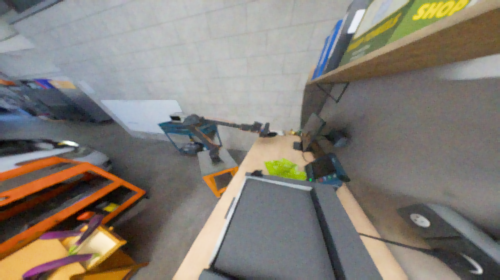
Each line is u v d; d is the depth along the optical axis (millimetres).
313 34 862
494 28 133
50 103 4376
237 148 2184
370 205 462
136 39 1222
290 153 947
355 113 672
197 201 1178
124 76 1631
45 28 1408
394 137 424
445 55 231
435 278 267
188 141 2470
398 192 375
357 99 680
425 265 286
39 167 781
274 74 1121
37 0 2508
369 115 564
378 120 507
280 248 259
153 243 849
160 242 854
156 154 2127
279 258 243
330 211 308
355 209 486
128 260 680
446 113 304
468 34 146
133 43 1260
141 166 1773
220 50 1094
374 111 539
